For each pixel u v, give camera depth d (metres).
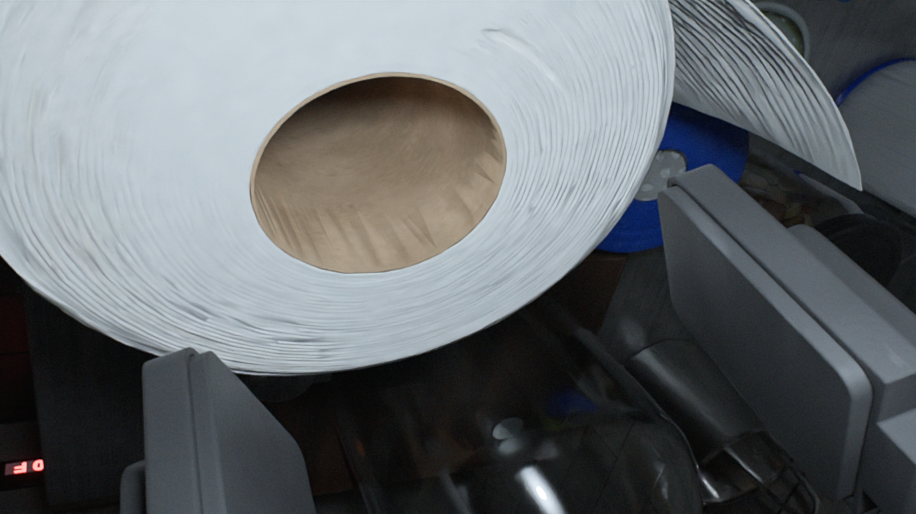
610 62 0.149
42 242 0.131
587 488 1.185
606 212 0.172
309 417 0.507
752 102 0.222
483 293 0.173
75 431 0.504
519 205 0.161
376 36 0.129
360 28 0.127
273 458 0.101
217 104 0.126
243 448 0.092
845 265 0.092
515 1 0.134
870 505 0.092
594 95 0.153
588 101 0.153
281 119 0.132
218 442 0.085
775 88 0.203
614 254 0.522
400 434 0.549
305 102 0.131
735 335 0.098
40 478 1.391
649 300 0.630
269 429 0.105
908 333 0.084
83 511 1.345
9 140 0.119
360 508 1.450
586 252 0.178
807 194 0.518
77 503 1.359
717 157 0.420
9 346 1.462
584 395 0.674
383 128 0.202
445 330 0.176
